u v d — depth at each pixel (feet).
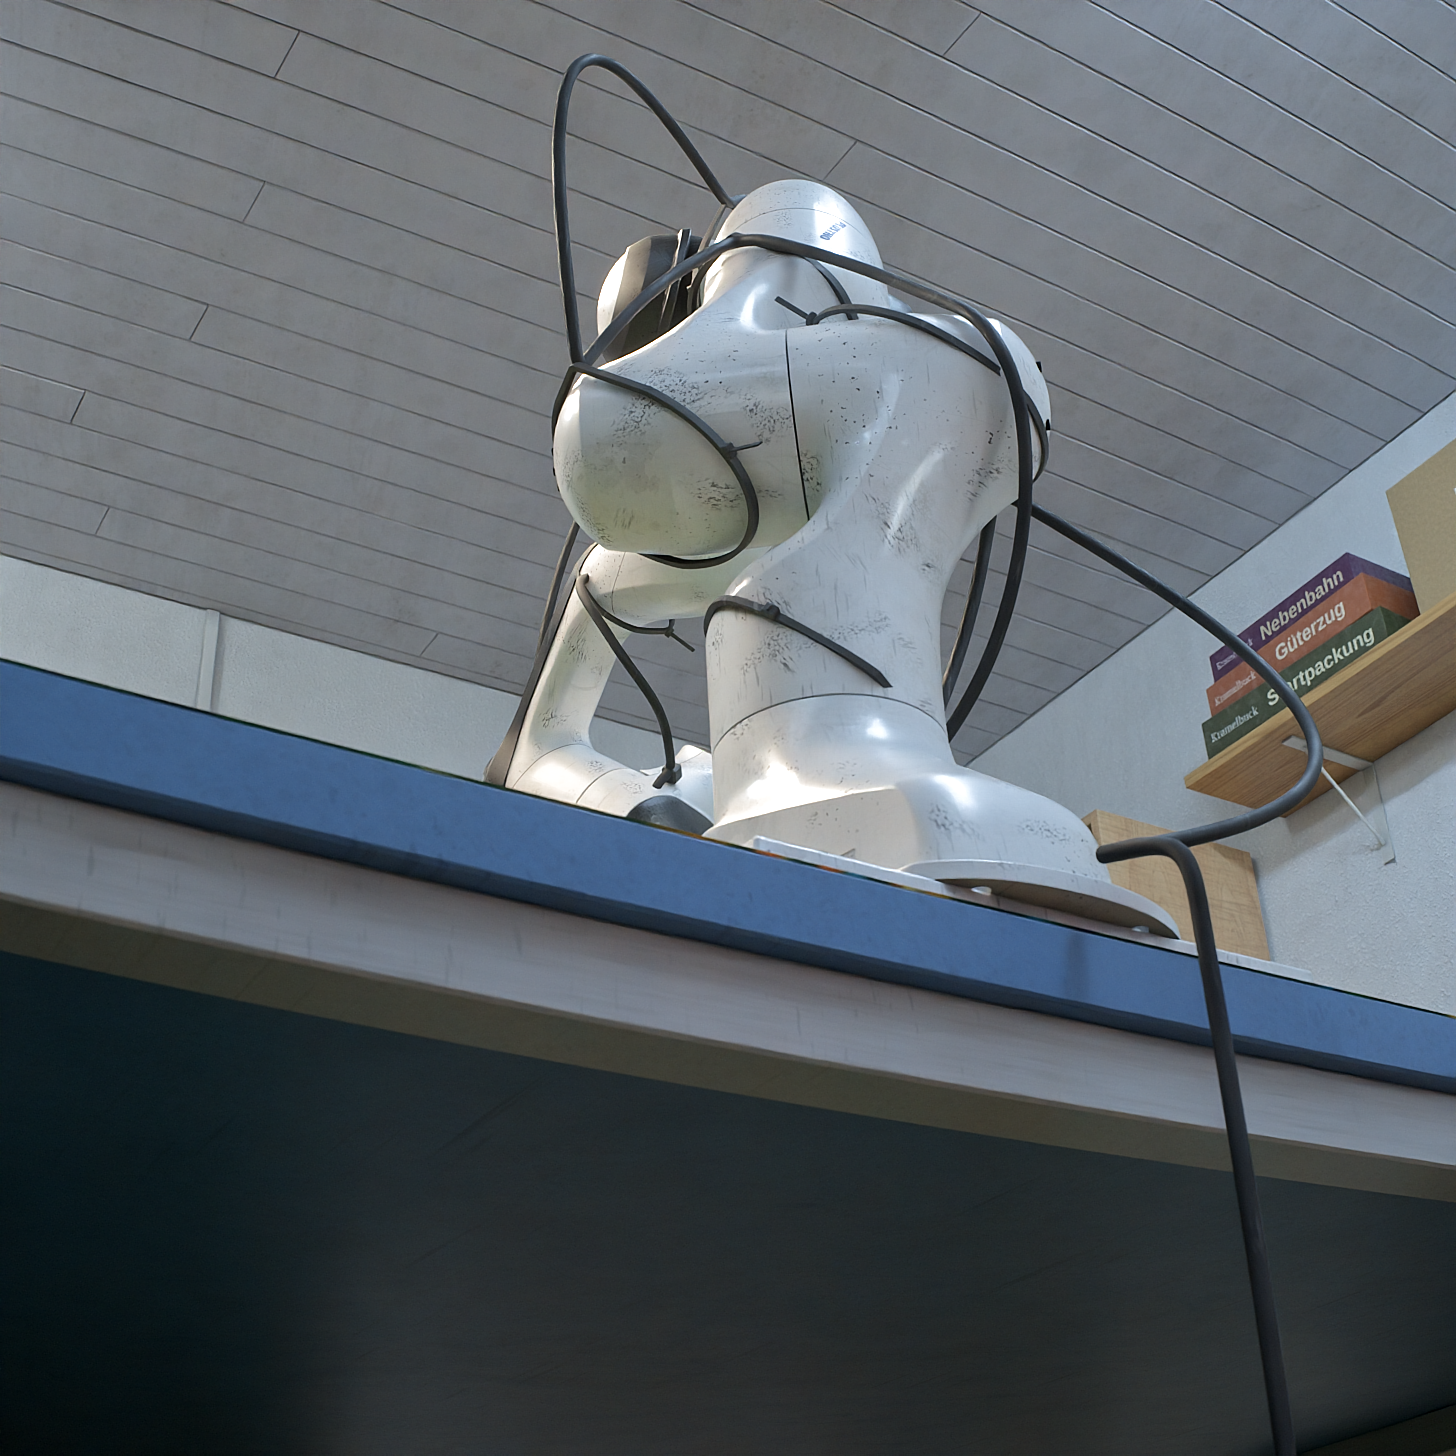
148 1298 3.271
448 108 8.601
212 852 1.855
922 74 8.578
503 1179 2.773
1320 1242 3.340
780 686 2.908
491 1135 2.615
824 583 2.982
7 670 1.787
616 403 3.243
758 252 3.635
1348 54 8.515
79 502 10.807
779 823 2.717
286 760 1.910
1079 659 12.739
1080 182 9.179
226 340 9.788
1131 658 12.551
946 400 3.158
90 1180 2.731
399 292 9.584
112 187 8.836
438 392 10.238
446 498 10.997
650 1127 2.615
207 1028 2.274
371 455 10.639
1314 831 10.792
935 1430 4.520
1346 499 11.173
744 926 2.122
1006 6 8.259
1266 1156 2.516
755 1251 3.136
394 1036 2.314
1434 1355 4.291
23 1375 3.772
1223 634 3.211
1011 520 11.441
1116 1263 3.342
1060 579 11.967
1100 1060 2.362
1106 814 10.602
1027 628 12.404
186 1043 2.310
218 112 8.530
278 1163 2.684
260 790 1.878
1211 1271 3.443
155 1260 3.075
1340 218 9.422
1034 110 8.782
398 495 10.947
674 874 2.105
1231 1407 4.576
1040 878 2.407
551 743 4.958
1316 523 11.350
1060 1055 2.330
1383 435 10.898
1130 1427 4.682
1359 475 11.122
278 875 1.882
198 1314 3.365
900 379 3.164
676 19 8.251
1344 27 8.379
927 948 2.251
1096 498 11.294
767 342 3.262
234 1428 4.213
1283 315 10.021
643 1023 2.031
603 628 4.662
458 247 9.349
